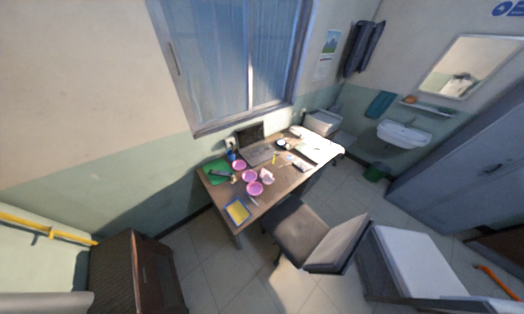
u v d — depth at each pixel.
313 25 1.063
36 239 0.609
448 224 1.406
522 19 0.935
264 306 1.069
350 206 1.730
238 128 1.205
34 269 0.552
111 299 0.616
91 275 0.675
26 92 0.452
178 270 1.218
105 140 0.670
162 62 0.638
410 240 1.025
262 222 1.132
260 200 0.955
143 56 0.586
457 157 1.179
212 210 1.646
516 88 1.040
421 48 1.346
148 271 0.808
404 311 1.059
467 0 1.064
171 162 0.979
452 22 1.157
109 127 0.651
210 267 1.242
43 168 0.584
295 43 1.181
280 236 1.044
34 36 0.405
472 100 1.240
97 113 0.597
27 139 0.511
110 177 0.780
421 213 1.556
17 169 0.536
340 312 1.053
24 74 0.431
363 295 1.126
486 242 1.288
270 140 1.498
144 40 0.561
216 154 1.219
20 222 0.551
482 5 1.026
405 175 1.766
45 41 0.422
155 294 0.762
